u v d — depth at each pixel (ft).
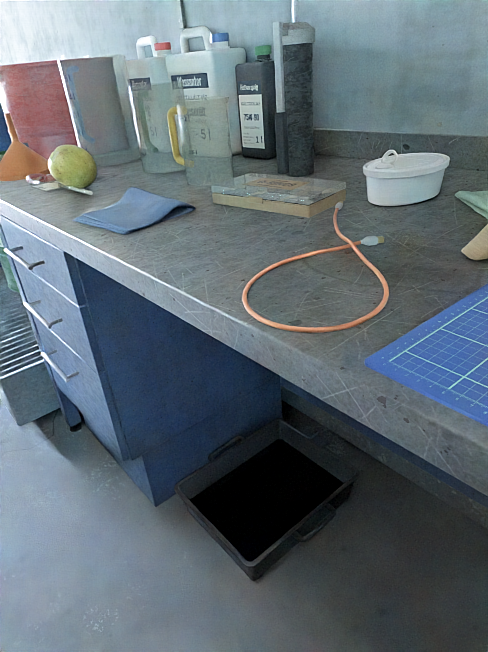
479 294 1.478
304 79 2.900
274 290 1.655
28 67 4.636
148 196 2.722
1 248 6.857
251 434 4.798
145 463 4.238
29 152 4.076
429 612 3.473
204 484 4.485
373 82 3.296
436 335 1.290
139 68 4.402
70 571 4.004
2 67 4.697
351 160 3.533
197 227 2.381
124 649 3.425
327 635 3.394
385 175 2.318
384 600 3.576
